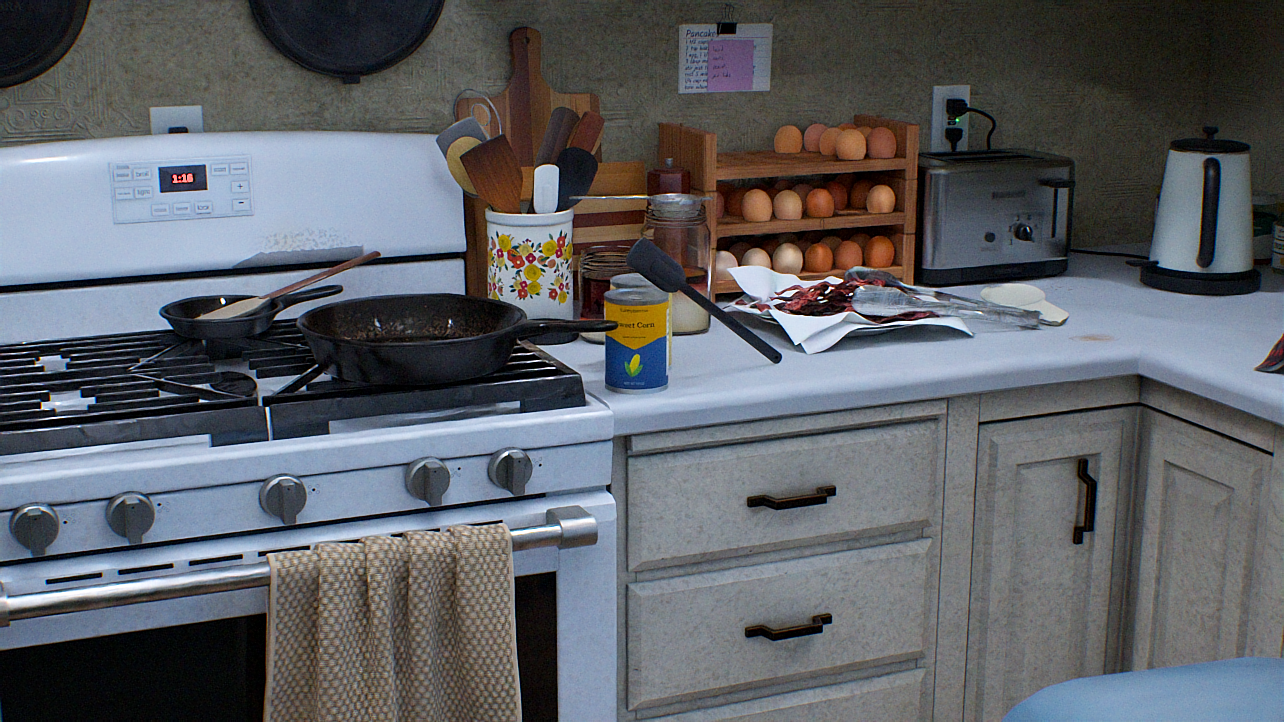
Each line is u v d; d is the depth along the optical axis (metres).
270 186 2.330
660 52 2.606
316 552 1.799
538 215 2.329
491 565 1.860
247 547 1.832
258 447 1.827
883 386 2.129
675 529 2.078
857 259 2.611
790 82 2.702
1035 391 2.260
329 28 2.364
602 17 2.557
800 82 2.708
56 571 1.759
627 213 2.563
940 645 2.291
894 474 2.185
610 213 2.553
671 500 2.067
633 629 2.091
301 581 1.785
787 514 2.135
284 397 1.918
